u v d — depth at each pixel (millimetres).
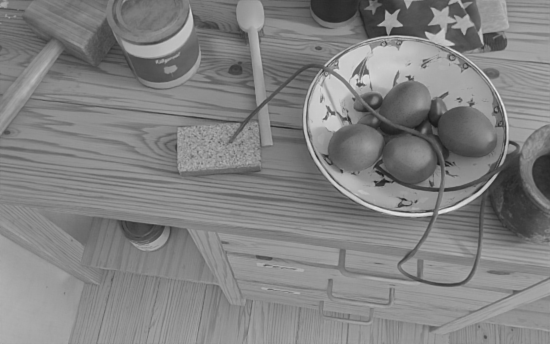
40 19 749
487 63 766
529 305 1321
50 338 1387
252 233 700
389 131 688
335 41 789
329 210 686
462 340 1472
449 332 1424
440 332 1447
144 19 675
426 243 666
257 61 736
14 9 831
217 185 704
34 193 708
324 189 698
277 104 750
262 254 927
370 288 1057
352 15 779
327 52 781
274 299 1346
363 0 801
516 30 786
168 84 749
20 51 798
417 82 678
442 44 688
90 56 755
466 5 759
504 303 1004
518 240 664
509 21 793
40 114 755
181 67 729
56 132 743
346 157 625
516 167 632
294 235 680
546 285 841
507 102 740
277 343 1483
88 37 735
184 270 1381
